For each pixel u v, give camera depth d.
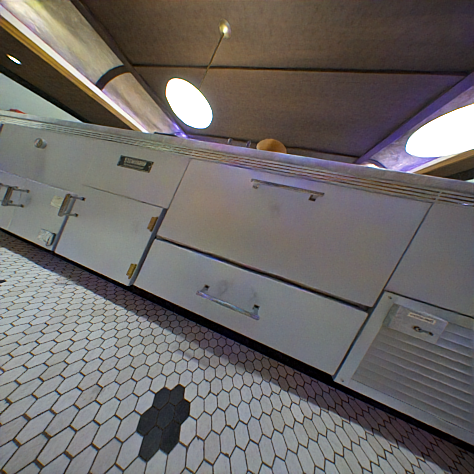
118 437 0.195
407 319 0.260
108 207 0.435
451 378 0.262
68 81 1.834
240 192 0.348
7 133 0.566
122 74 2.047
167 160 0.401
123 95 2.299
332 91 1.549
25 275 0.434
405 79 1.264
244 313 0.293
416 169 1.823
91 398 0.223
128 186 0.426
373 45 1.138
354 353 0.287
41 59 1.592
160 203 0.399
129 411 0.221
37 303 0.355
